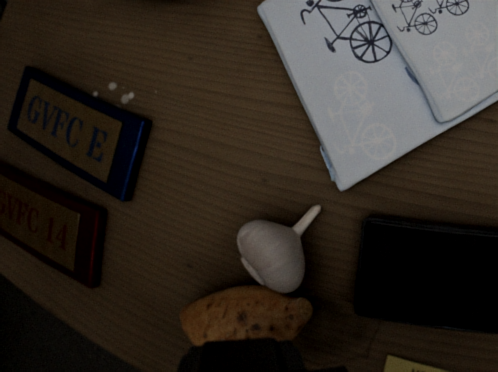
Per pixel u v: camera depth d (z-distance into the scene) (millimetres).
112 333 260
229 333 212
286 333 218
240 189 286
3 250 292
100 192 299
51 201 288
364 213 271
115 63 334
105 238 286
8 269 285
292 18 311
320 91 288
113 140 297
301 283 261
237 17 330
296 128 295
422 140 271
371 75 291
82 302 270
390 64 293
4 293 1040
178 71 323
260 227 235
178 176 295
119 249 282
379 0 299
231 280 266
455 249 246
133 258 278
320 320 251
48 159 315
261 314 220
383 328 245
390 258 249
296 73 295
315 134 292
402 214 268
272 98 305
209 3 338
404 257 248
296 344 247
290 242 238
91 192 300
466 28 286
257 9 319
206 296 240
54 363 945
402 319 234
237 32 326
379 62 295
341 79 290
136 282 272
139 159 299
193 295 265
